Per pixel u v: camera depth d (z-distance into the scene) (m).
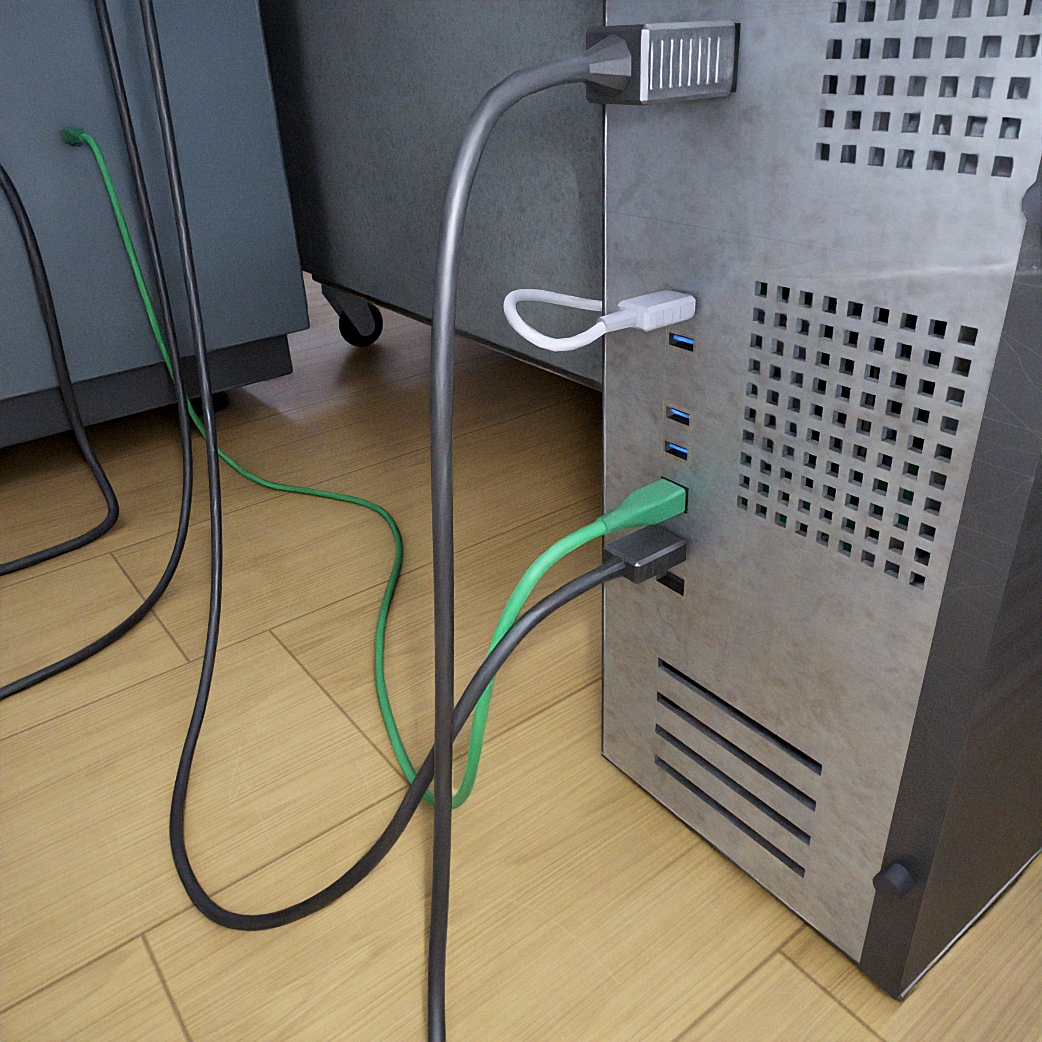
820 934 0.383
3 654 0.609
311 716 0.540
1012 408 0.240
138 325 0.837
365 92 0.783
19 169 0.735
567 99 0.586
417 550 0.708
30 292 0.773
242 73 0.813
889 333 0.265
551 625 0.612
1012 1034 0.355
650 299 0.317
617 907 0.414
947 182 0.237
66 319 0.798
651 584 0.398
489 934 0.404
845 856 0.355
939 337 0.254
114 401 0.868
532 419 0.936
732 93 0.281
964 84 0.226
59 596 0.671
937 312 0.251
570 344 0.297
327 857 0.446
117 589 0.676
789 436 0.308
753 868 0.406
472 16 0.635
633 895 0.419
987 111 0.224
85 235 0.783
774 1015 0.366
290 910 0.389
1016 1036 0.355
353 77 0.790
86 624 0.636
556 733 0.518
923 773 0.305
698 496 0.354
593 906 0.415
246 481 0.833
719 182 0.296
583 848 0.445
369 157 0.814
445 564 0.289
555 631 0.605
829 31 0.249
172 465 0.872
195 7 0.771
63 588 0.680
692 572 0.373
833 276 0.274
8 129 0.721
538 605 0.340
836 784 0.345
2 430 0.817
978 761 0.305
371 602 0.646
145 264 0.822
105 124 0.761
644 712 0.436
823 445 0.298
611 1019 0.367
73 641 0.619
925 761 0.302
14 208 0.681
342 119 0.830
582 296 0.639
